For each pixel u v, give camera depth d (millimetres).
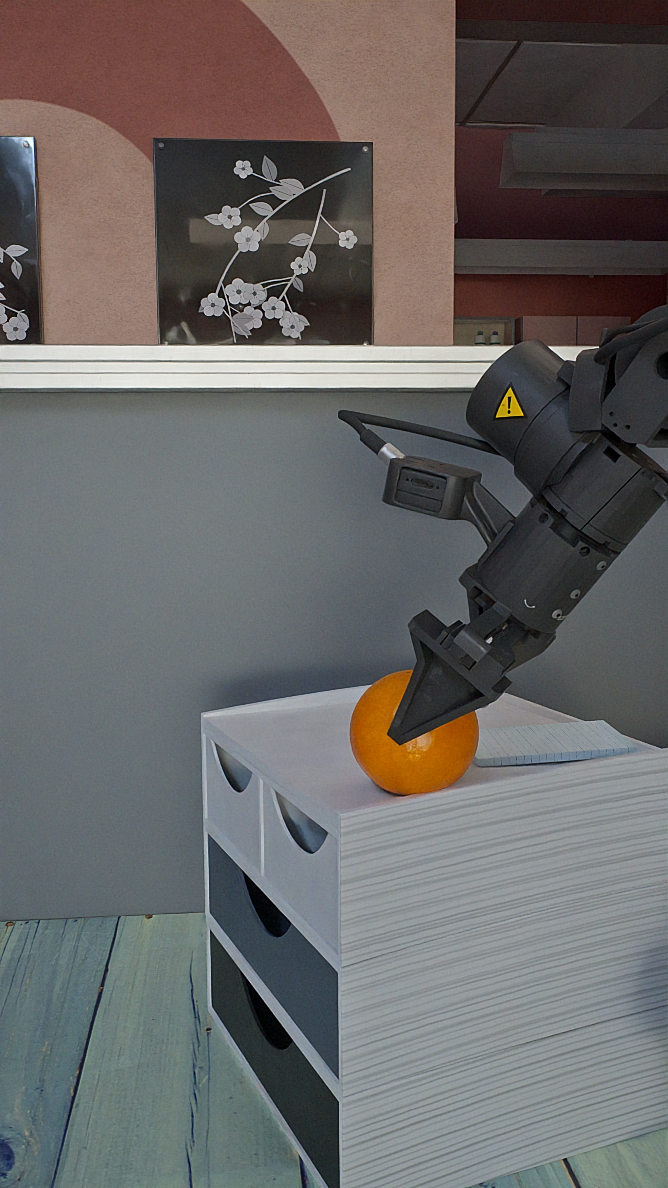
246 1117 768
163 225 1922
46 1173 709
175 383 1011
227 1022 871
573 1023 711
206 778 890
